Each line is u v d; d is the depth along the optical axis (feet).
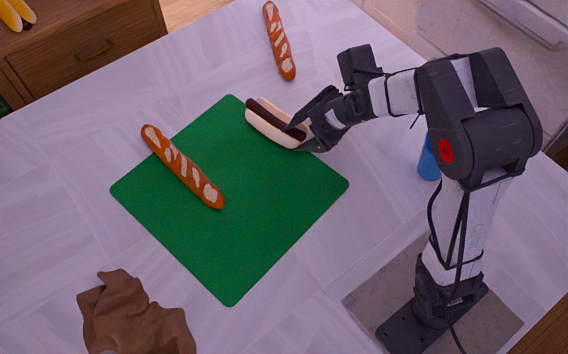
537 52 4.385
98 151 3.119
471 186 1.606
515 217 2.843
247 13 3.788
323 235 2.796
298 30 3.683
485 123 1.535
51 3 3.620
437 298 2.121
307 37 3.642
